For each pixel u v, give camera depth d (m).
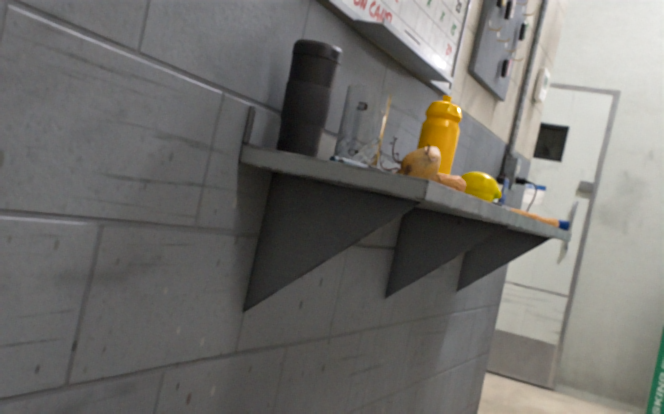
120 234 1.022
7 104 0.822
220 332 1.303
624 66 5.258
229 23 1.150
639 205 5.166
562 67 5.400
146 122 1.024
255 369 1.446
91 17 0.903
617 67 5.274
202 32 1.095
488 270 2.666
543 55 3.212
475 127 2.503
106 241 1.000
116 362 1.069
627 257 5.171
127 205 1.022
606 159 5.257
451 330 2.752
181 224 1.140
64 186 0.915
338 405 1.878
